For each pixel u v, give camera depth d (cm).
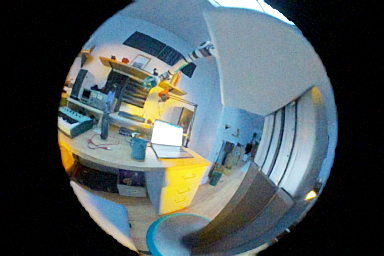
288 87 7.2
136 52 49.7
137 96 68.7
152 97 83.0
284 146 11.3
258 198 11.0
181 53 89.2
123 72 49.9
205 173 126.6
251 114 323.9
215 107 135.7
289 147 9.0
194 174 54.7
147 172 65.0
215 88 146.3
